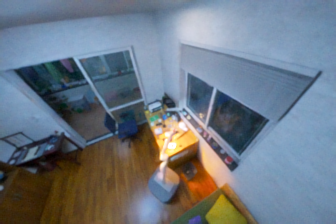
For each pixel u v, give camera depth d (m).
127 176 2.179
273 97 0.702
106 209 1.790
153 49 2.160
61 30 1.454
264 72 0.709
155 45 2.134
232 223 1.205
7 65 1.395
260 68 0.718
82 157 2.566
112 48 1.893
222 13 0.790
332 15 0.383
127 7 0.991
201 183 1.987
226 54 0.925
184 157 2.069
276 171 0.818
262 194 1.018
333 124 0.477
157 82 2.643
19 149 1.967
